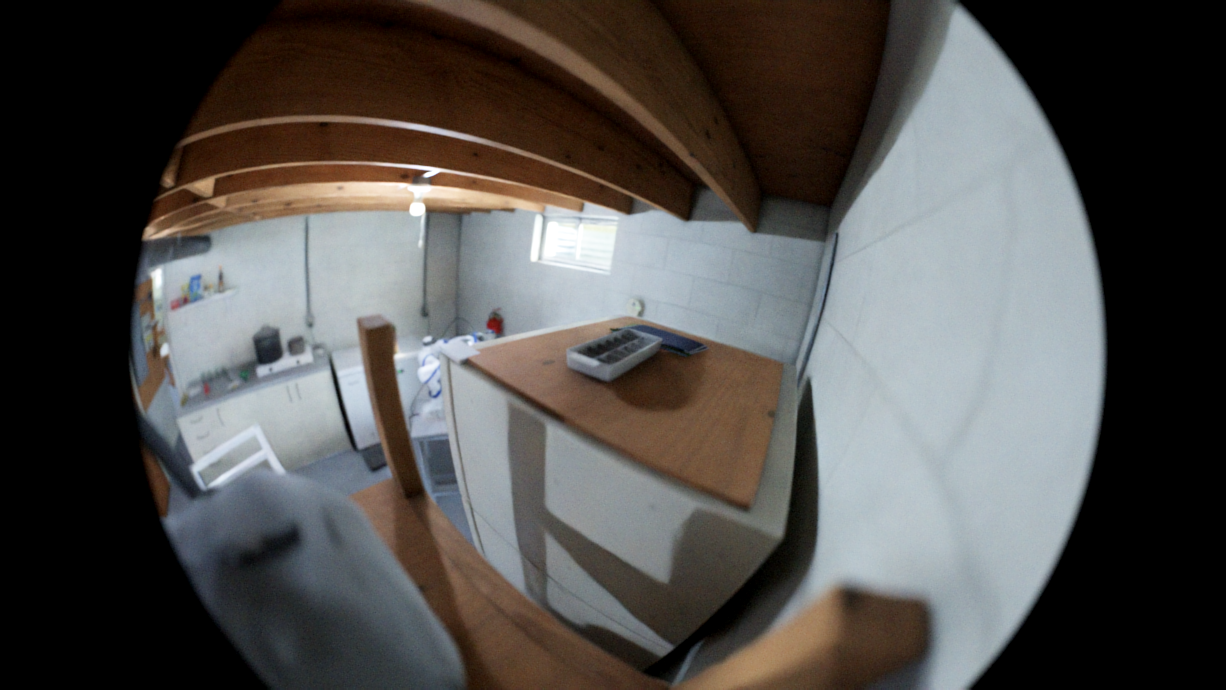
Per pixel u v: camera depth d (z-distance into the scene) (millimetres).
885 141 276
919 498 109
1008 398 52
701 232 1601
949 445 97
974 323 94
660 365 660
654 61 328
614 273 1977
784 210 1317
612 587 431
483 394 494
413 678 60
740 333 1607
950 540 60
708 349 838
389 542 273
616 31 244
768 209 1363
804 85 381
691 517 308
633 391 520
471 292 3000
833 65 272
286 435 1334
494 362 542
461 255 3005
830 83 331
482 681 147
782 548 358
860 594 68
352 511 144
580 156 795
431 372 1668
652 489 330
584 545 437
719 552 296
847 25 152
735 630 304
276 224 1178
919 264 191
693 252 1656
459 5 110
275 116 128
